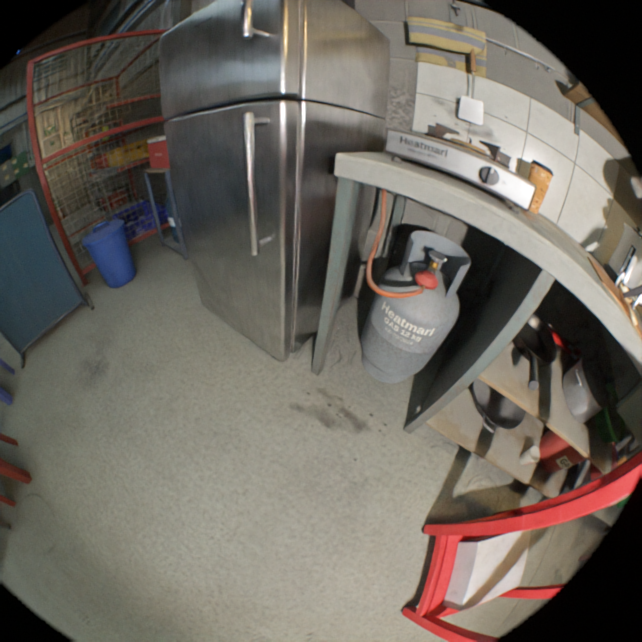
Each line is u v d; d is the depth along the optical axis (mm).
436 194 321
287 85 297
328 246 763
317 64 292
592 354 421
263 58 257
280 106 333
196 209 722
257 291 777
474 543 308
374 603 344
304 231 617
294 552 519
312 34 218
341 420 845
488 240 655
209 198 645
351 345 1080
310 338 1107
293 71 278
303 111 369
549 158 282
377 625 262
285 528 580
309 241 661
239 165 496
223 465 727
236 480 692
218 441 786
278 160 427
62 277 1021
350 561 484
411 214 825
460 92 358
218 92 368
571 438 277
